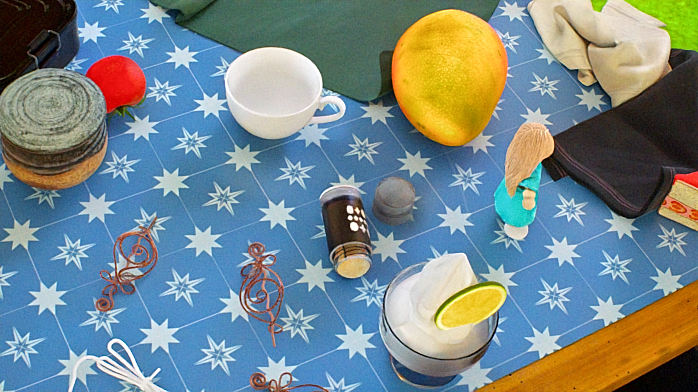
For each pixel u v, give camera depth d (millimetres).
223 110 1099
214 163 1054
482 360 945
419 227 1031
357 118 1112
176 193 1026
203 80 1123
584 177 1079
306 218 1024
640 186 1087
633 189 1084
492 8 1239
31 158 951
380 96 1135
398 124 1113
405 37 1071
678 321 995
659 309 1002
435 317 845
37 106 958
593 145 1112
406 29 1203
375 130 1104
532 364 950
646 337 980
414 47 1048
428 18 1068
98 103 975
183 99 1103
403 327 863
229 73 1051
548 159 1099
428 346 857
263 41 1166
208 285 964
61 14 1083
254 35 1171
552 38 1209
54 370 892
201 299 954
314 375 918
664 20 1268
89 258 968
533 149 948
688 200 1038
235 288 966
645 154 1115
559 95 1166
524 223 1012
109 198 1014
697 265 1038
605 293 1005
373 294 977
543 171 1093
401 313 877
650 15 1271
